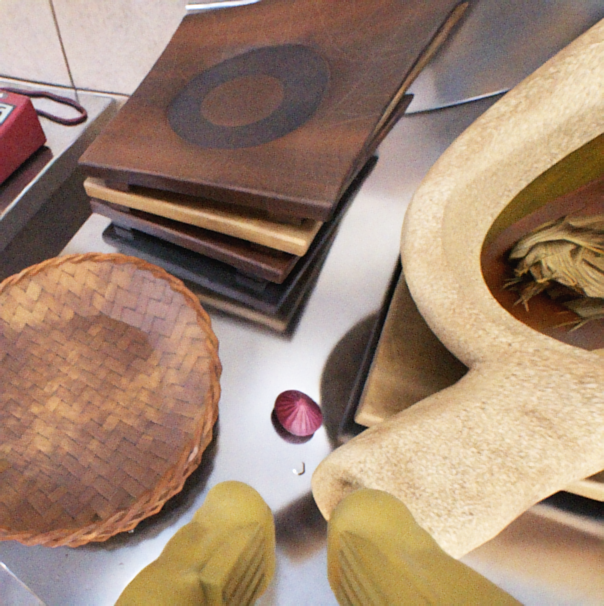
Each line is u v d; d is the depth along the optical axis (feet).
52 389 0.877
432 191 0.581
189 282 1.022
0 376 0.931
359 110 0.787
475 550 0.655
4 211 1.443
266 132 0.846
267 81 0.918
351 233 0.969
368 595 0.270
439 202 0.572
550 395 0.438
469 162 0.591
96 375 0.863
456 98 1.043
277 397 0.794
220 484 0.370
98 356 0.884
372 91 0.798
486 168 0.615
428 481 0.391
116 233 1.162
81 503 0.704
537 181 0.647
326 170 0.744
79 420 0.825
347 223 0.985
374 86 0.801
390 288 0.881
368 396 0.712
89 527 0.636
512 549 0.652
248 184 0.775
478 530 0.378
